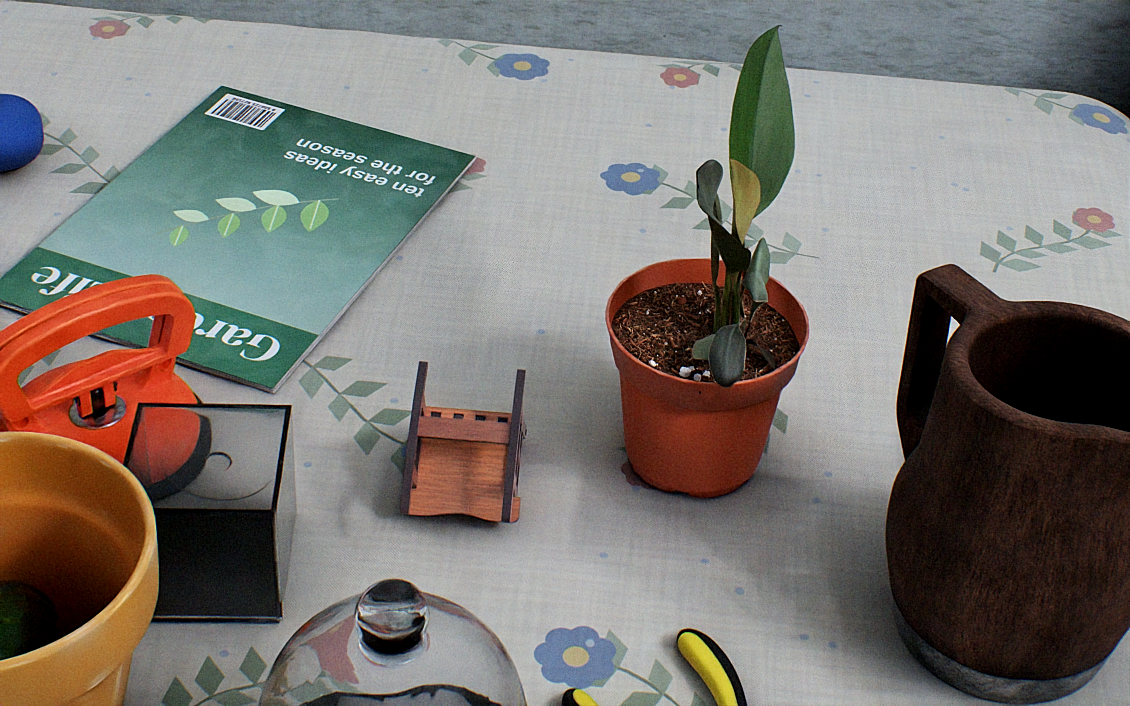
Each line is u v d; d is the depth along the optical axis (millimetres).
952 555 898
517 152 1320
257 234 1214
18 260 1189
